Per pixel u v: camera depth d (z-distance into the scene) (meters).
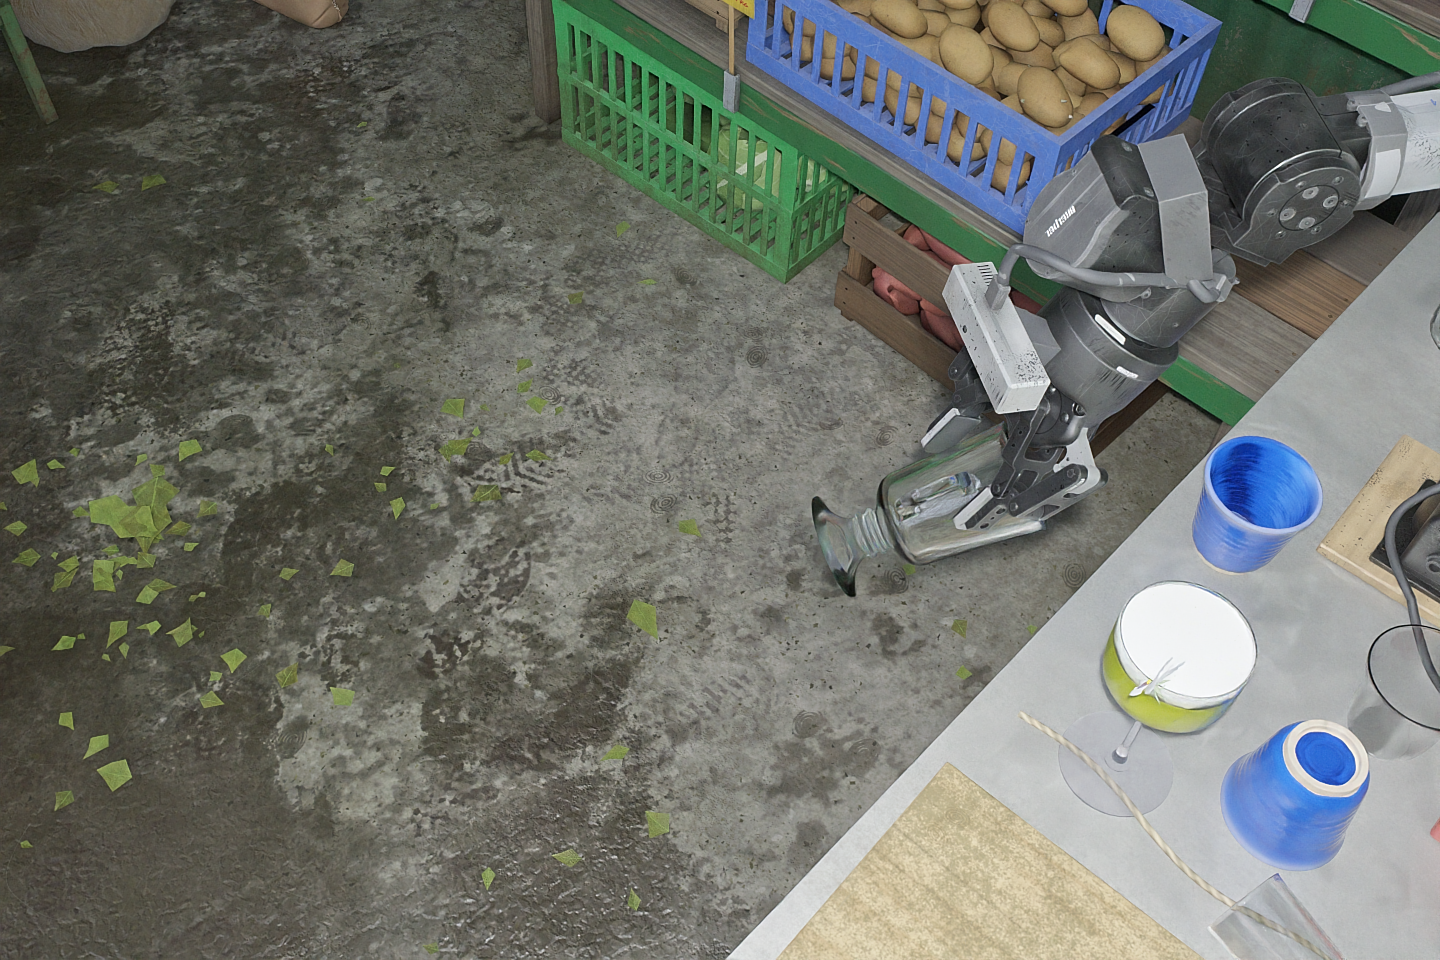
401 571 1.996
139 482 2.074
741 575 2.010
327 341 2.248
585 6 2.234
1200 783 0.970
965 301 0.795
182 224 2.394
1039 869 0.924
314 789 1.798
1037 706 1.001
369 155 2.511
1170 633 0.845
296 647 1.919
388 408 2.171
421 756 1.830
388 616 1.952
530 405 2.180
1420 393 1.187
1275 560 1.082
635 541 2.039
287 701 1.871
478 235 2.400
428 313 2.290
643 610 1.968
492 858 1.752
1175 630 0.846
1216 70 2.430
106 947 1.673
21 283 2.302
